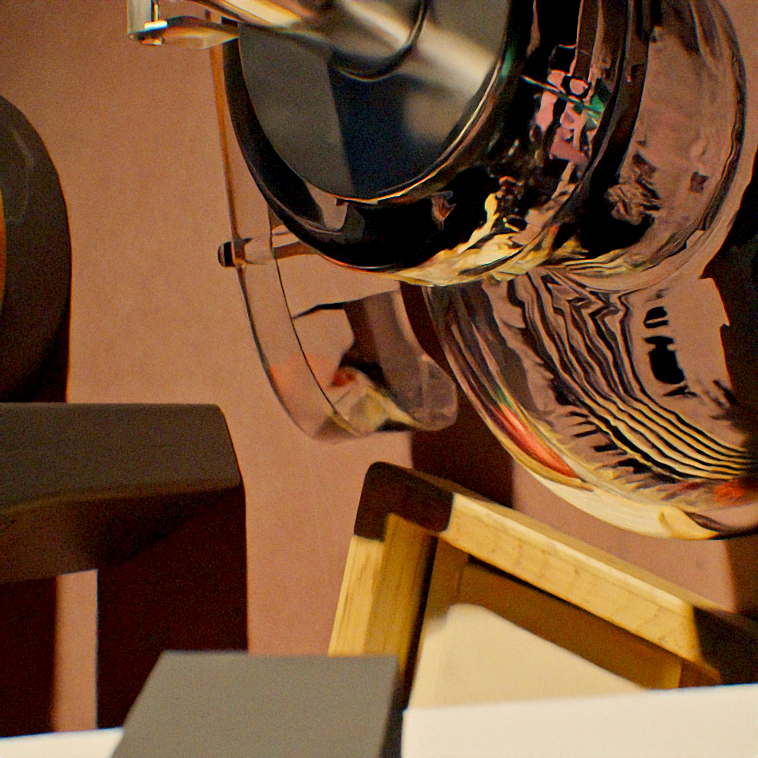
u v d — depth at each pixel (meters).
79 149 0.397
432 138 0.115
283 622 0.365
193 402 0.378
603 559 0.302
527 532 0.301
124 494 0.330
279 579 0.366
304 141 0.121
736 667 0.280
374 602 0.320
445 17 0.114
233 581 0.372
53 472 0.311
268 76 0.122
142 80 0.387
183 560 0.380
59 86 0.400
